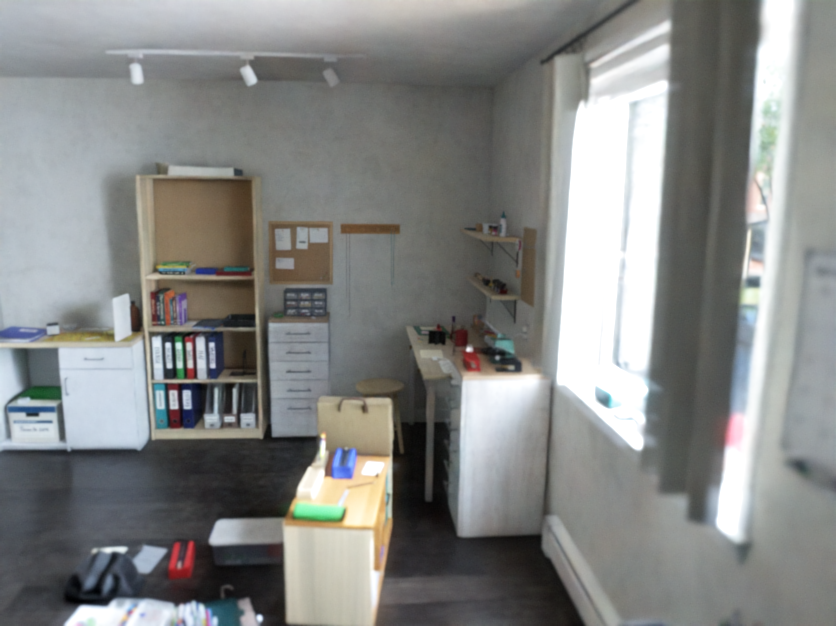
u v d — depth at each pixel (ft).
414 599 8.792
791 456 4.403
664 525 6.371
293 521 7.981
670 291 5.488
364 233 14.768
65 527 10.409
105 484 12.011
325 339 14.199
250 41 10.320
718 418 4.759
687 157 4.907
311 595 8.130
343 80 13.908
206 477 12.447
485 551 10.030
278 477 12.531
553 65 8.653
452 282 15.224
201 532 10.411
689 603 5.846
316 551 8.010
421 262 15.070
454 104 14.476
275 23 9.191
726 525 5.121
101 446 13.490
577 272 8.386
